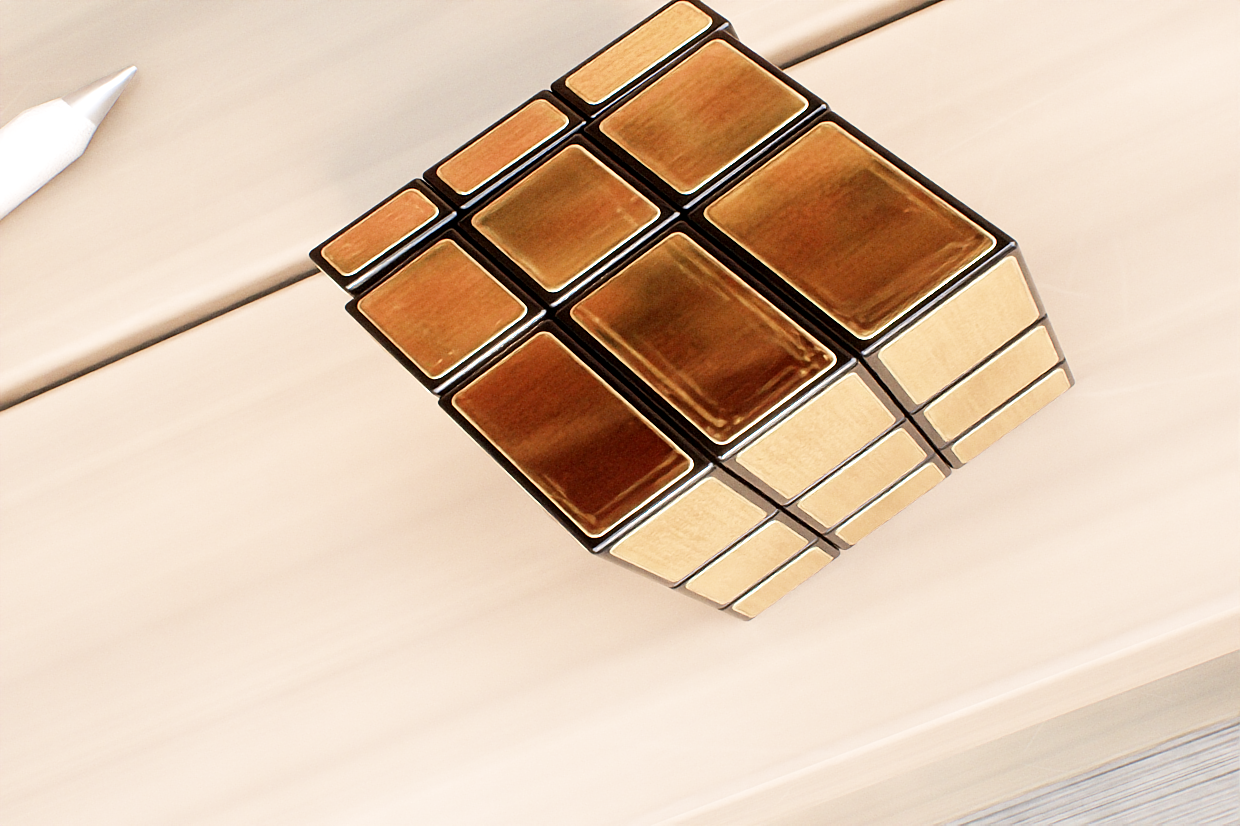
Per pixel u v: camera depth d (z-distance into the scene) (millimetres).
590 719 224
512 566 236
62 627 254
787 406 170
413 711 232
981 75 244
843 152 178
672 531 178
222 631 245
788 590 220
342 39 282
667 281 180
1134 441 217
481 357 184
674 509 173
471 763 226
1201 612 206
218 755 238
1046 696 219
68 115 281
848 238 175
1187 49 236
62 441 267
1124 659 211
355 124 274
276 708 238
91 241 281
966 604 215
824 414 176
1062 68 240
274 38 286
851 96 249
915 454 204
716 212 181
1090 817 1000
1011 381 202
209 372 264
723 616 224
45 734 247
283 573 246
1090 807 1002
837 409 177
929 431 200
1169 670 235
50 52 301
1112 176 232
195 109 286
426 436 248
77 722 247
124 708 245
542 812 221
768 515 192
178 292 272
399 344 187
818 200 177
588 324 181
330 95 278
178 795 237
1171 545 210
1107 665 211
